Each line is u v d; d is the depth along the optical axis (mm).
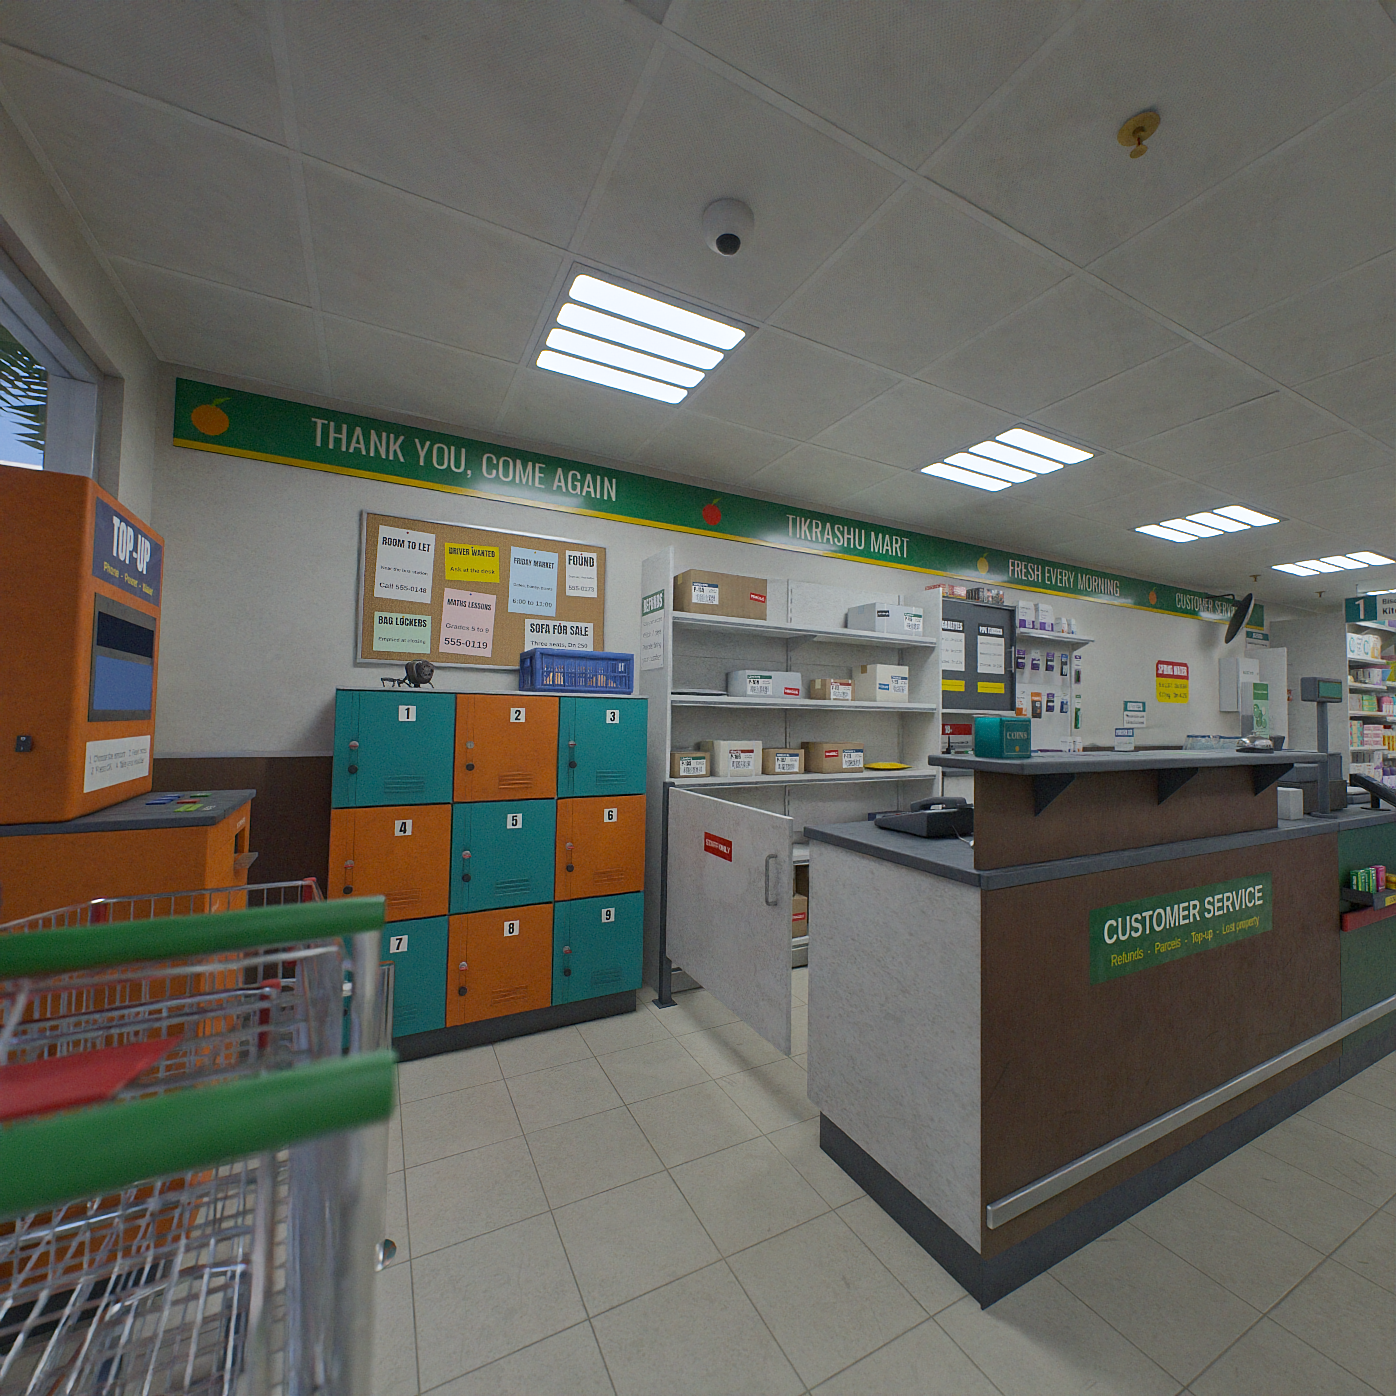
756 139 1294
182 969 546
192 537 2179
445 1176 1587
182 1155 237
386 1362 1131
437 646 2526
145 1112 239
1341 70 1139
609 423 2567
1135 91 1185
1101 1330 1214
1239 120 1237
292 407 2321
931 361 2083
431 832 2125
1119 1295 1289
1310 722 5688
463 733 2182
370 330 1967
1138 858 1528
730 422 2535
